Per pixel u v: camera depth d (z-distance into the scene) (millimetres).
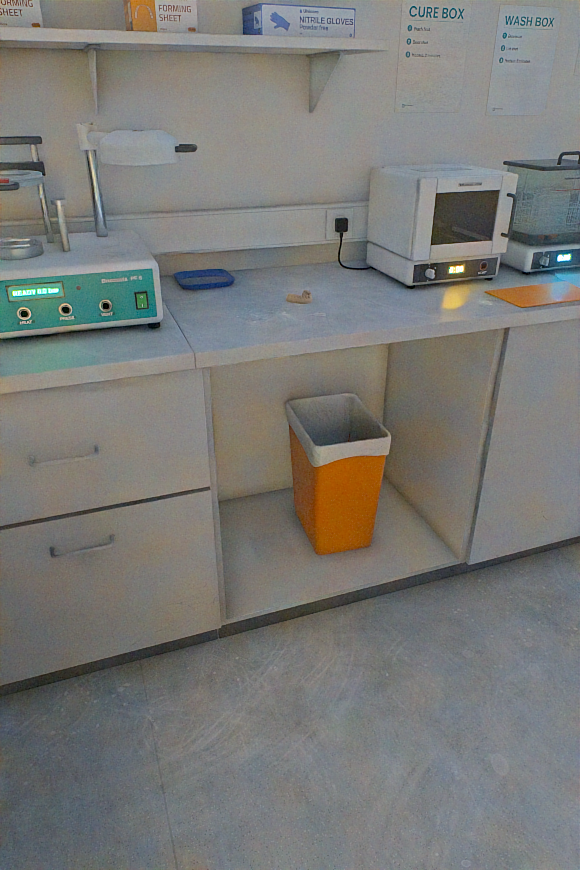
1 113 1478
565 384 1685
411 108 1804
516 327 1538
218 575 1596
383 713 1559
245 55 1598
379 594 1918
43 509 1322
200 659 1705
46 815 1337
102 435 1291
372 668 1681
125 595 1499
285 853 1272
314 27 1452
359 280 1743
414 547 1946
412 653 1726
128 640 1566
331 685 1632
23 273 1237
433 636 1780
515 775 1419
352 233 1872
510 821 1329
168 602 1555
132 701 1587
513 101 1901
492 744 1486
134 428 1309
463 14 1735
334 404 1987
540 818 1335
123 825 1319
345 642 1759
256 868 1247
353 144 1795
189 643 1738
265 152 1722
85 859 1261
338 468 1749
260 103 1662
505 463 1745
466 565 1999
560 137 2013
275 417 2085
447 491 1900
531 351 1590
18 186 1205
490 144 1941
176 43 1313
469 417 1724
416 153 1872
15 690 1603
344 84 1713
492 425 1663
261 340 1321
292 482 2234
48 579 1405
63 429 1257
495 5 1755
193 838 1297
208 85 1600
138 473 1361
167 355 1244
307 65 1659
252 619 1780
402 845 1286
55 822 1324
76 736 1500
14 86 1463
